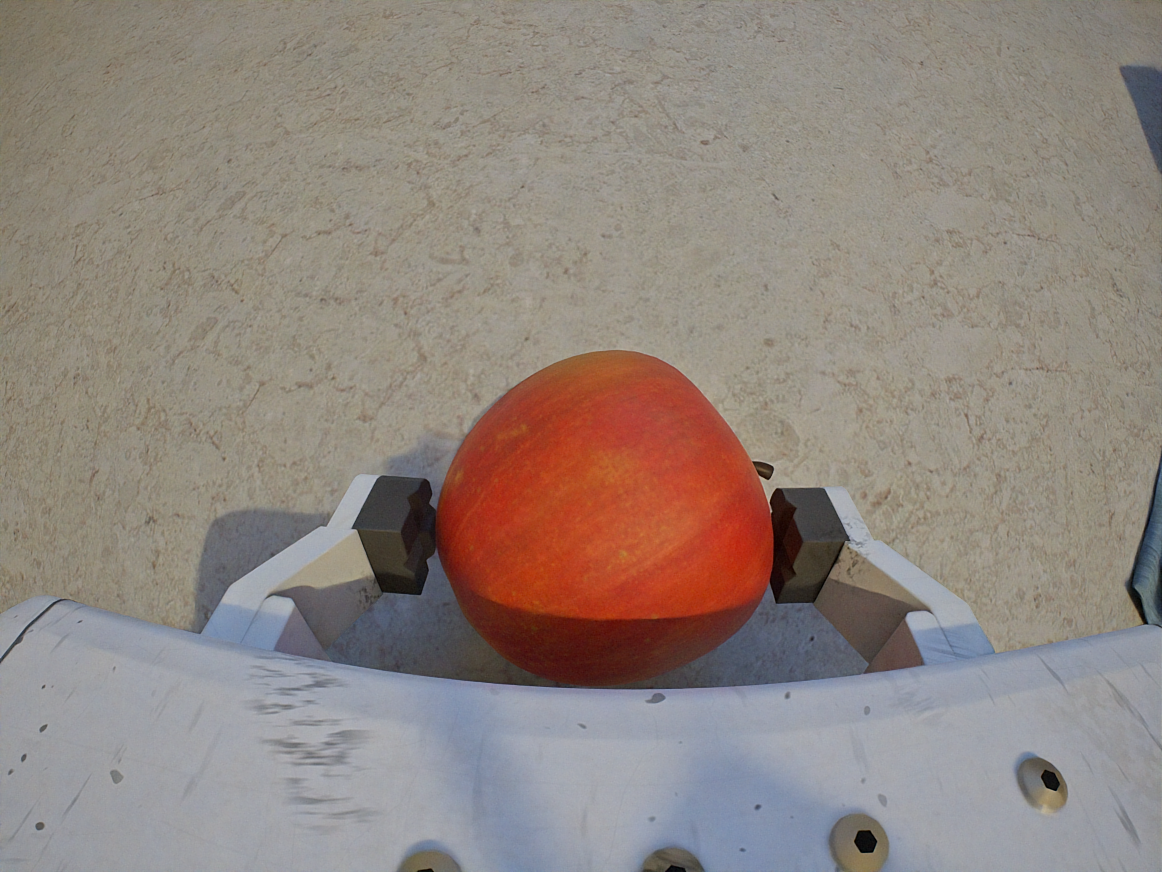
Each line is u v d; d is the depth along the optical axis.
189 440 0.139
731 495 0.074
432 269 0.149
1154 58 0.194
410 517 0.085
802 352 0.144
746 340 0.145
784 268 0.150
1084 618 0.125
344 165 0.159
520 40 0.173
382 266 0.150
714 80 0.168
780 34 0.176
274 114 0.167
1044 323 0.148
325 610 0.077
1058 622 0.125
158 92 0.175
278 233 0.154
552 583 0.072
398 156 0.160
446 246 0.151
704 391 0.141
